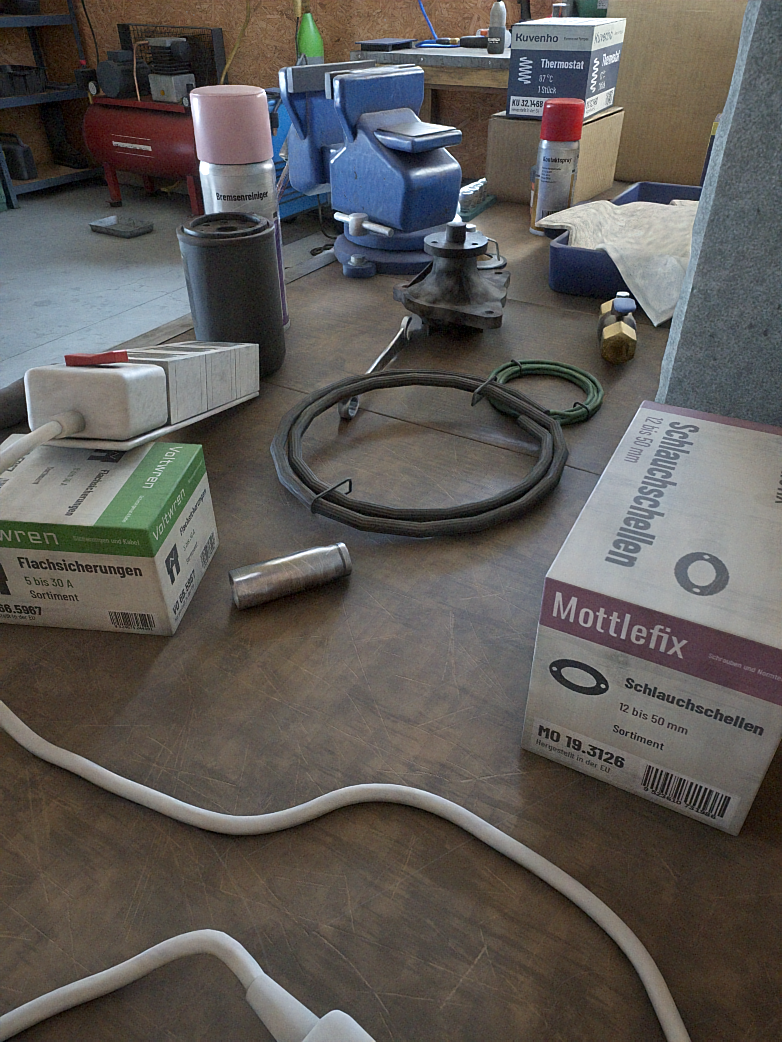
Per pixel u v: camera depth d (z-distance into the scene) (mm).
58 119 4888
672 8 1084
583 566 281
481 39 3069
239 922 275
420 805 308
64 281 3526
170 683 367
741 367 439
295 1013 232
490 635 392
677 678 273
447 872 290
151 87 4169
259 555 448
